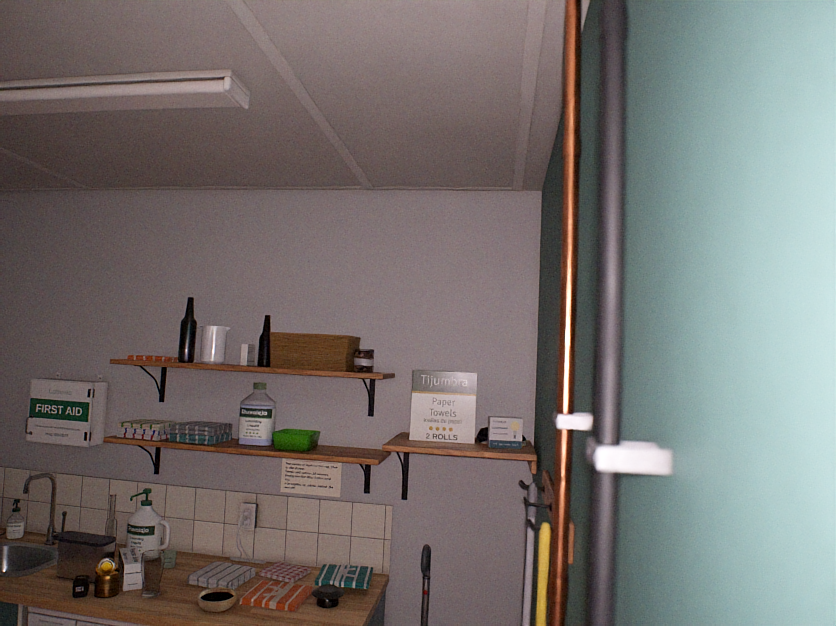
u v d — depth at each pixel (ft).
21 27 4.502
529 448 7.200
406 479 8.204
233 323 8.768
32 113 5.773
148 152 7.429
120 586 7.089
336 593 6.923
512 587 7.898
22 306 9.284
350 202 8.695
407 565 8.111
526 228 8.315
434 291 8.408
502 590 7.912
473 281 8.347
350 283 8.583
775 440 1.115
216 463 8.608
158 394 8.828
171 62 5.044
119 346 8.986
